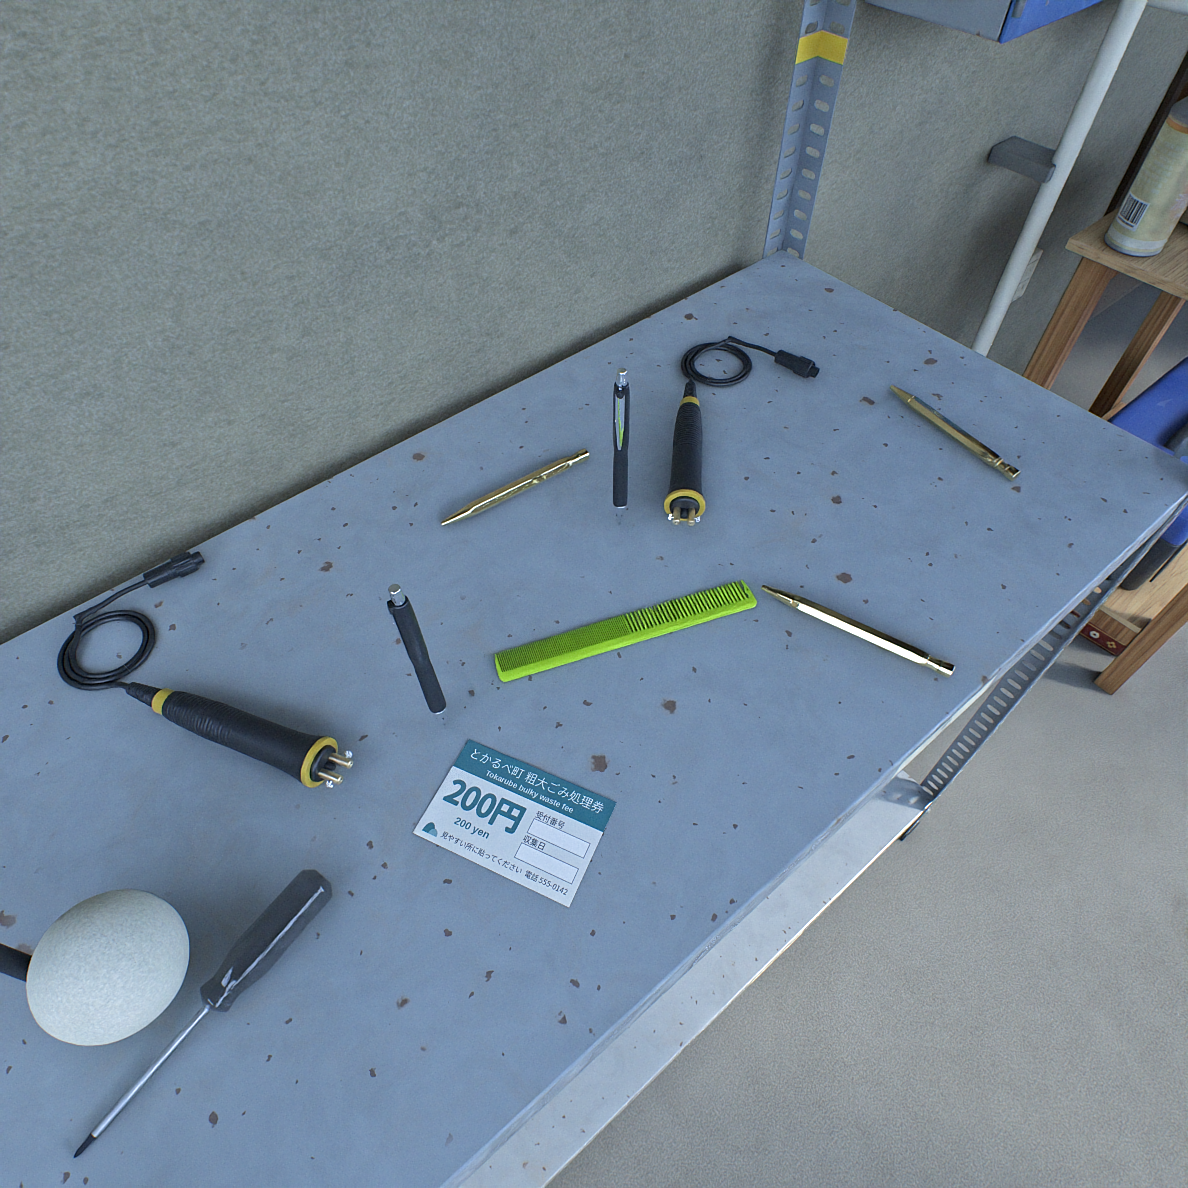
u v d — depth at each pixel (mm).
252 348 570
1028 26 675
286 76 476
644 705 509
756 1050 1057
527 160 618
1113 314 2062
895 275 1111
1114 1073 1031
